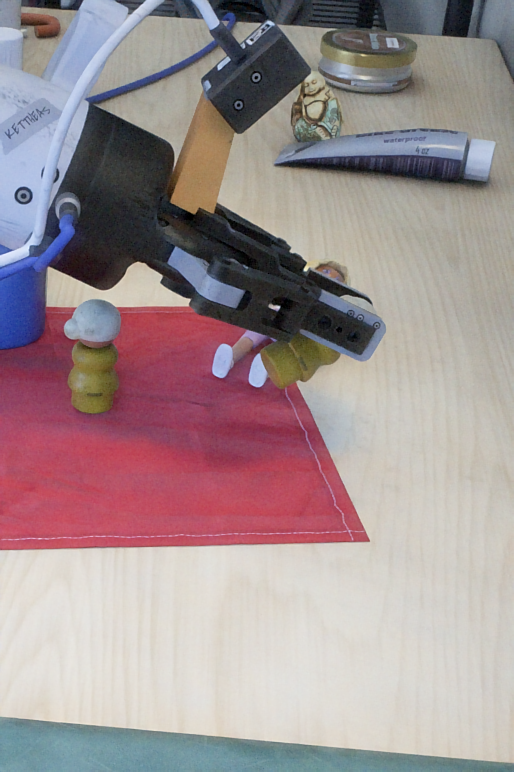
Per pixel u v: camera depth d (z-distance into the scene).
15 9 1.002
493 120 1.248
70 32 0.730
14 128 0.699
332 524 0.759
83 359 0.817
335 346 0.763
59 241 0.675
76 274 0.744
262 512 0.765
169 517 0.758
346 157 1.132
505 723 0.645
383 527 0.761
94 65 0.659
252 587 0.715
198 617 0.695
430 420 0.849
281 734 0.633
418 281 0.994
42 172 0.704
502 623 0.701
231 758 0.543
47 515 0.755
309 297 0.725
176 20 1.433
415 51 1.286
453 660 0.678
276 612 0.701
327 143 1.142
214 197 0.736
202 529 0.751
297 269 0.782
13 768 0.534
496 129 1.231
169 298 0.958
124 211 0.714
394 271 1.004
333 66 1.290
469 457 0.818
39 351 0.892
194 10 1.868
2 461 0.793
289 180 1.124
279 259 0.778
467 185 1.131
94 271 0.735
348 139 1.138
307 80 1.146
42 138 0.702
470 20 1.528
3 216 0.718
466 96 1.293
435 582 0.725
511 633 0.695
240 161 1.151
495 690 0.662
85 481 0.780
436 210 1.091
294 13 1.844
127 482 0.782
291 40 1.399
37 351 0.892
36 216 0.706
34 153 0.702
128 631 0.685
